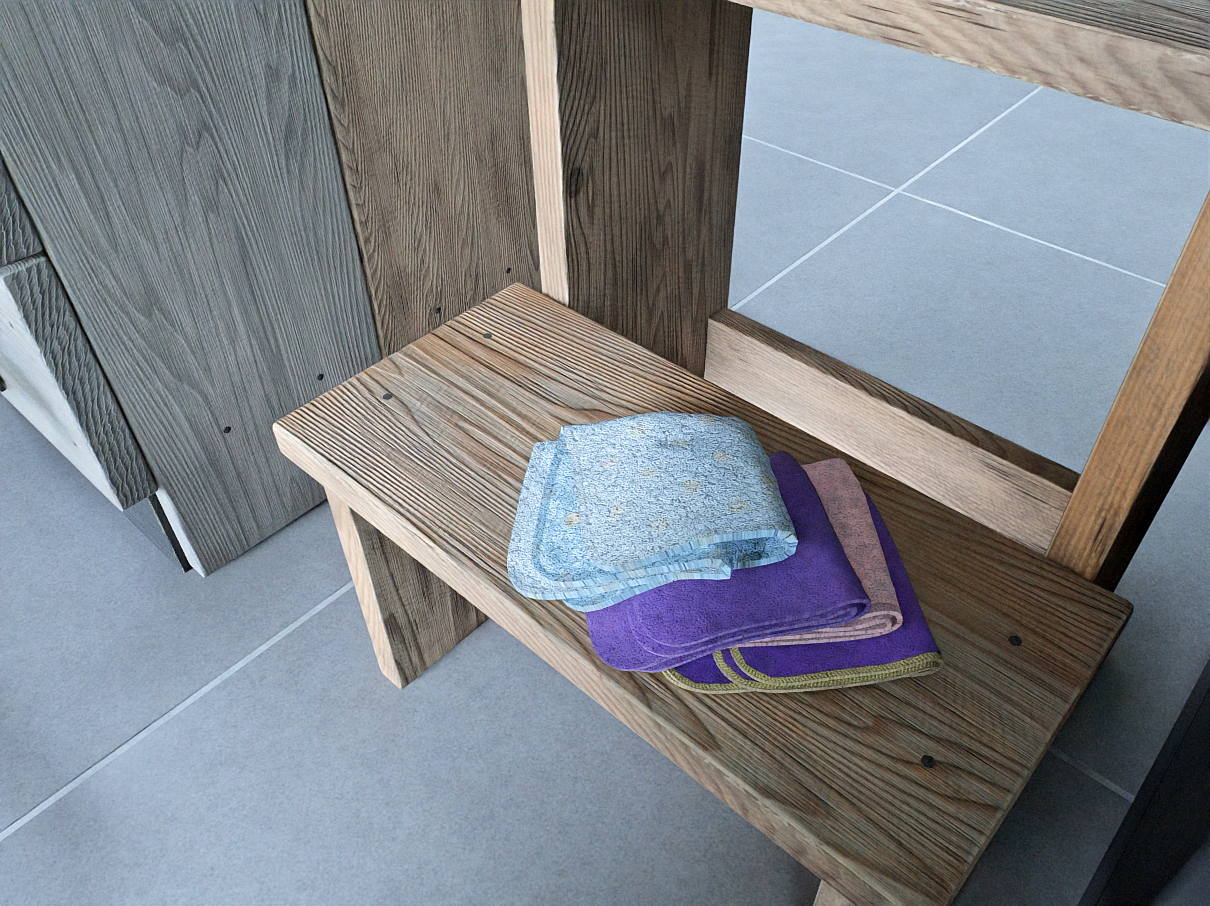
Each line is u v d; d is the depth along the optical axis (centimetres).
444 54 68.0
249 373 68.0
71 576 74.6
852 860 34.6
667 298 69.2
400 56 65.3
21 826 60.0
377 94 65.3
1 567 75.4
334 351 72.9
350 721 65.1
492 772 62.2
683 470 44.0
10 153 50.2
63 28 49.4
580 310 61.9
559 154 53.8
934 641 40.3
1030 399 88.6
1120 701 65.4
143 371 61.7
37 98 49.9
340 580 74.0
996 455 62.9
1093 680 66.6
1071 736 63.5
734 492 42.5
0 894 56.9
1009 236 109.5
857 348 94.6
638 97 56.6
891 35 36.0
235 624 71.1
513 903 56.1
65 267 55.0
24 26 48.0
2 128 49.4
